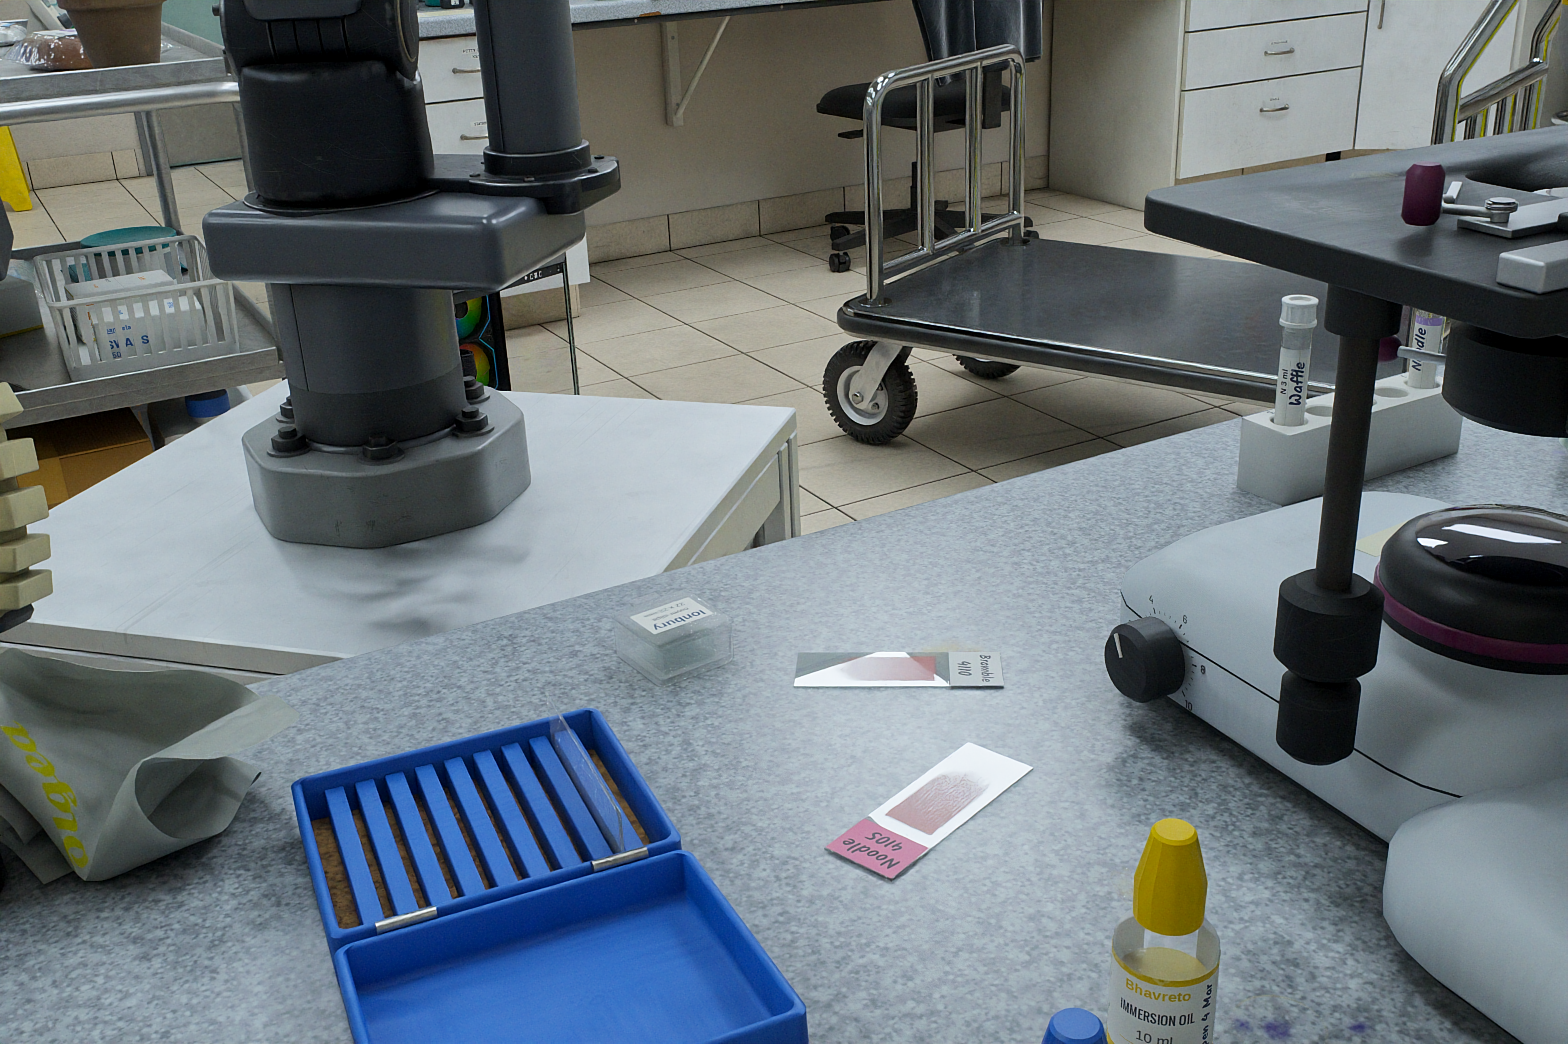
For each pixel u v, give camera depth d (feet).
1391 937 1.380
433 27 10.995
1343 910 1.417
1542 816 1.317
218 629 2.564
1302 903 1.428
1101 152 15.863
